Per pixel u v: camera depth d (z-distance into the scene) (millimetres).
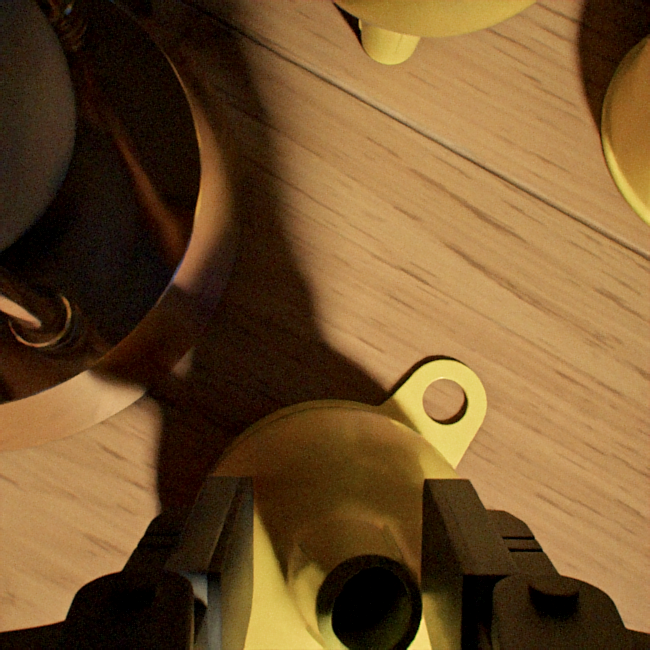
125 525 160
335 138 178
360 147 178
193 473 163
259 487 133
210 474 161
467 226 176
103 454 162
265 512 130
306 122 178
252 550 124
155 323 154
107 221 154
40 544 158
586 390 171
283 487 131
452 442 165
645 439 170
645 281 176
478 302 173
